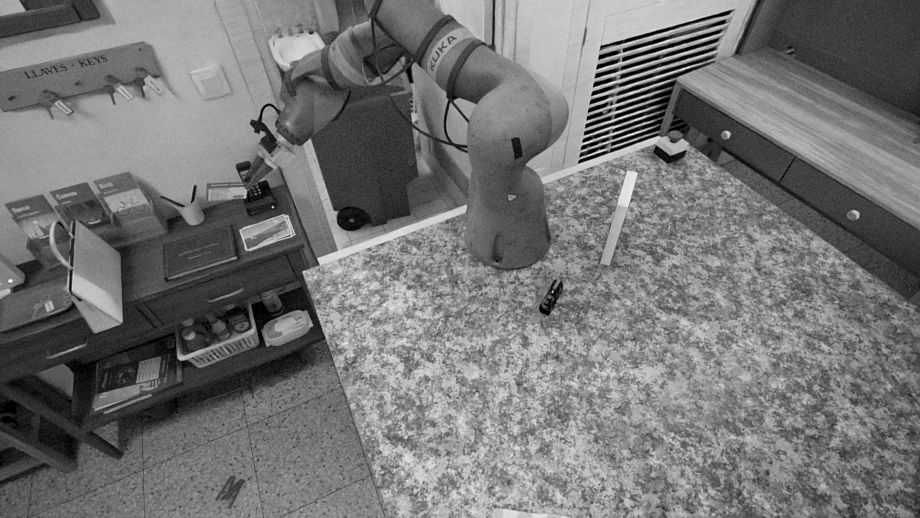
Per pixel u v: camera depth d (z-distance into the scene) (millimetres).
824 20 2005
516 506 887
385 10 1072
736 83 2059
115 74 1258
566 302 1183
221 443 1914
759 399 1001
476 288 1223
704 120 2052
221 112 1453
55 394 1906
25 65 1180
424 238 1346
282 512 1739
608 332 1122
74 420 1711
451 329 1146
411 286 1236
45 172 1363
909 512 854
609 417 990
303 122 1346
